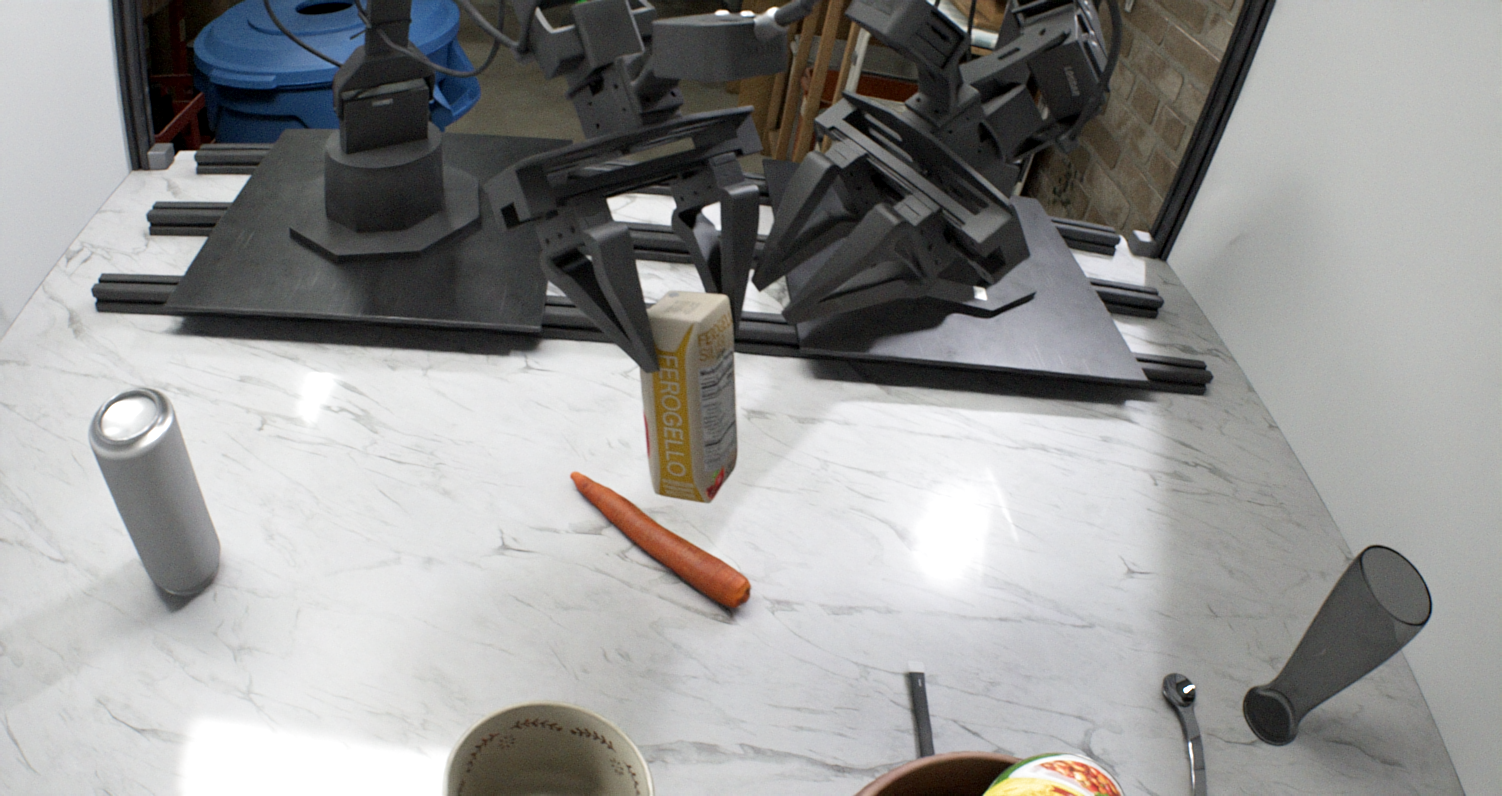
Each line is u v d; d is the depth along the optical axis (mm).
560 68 409
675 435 469
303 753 494
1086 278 1052
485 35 3450
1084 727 624
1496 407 638
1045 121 499
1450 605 672
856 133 489
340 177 805
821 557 707
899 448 817
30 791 399
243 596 566
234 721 494
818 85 2202
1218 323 1098
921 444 827
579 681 584
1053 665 664
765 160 1112
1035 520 780
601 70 413
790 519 730
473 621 601
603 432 763
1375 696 681
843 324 879
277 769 480
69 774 421
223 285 754
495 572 636
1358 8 799
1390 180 781
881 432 829
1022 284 989
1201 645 701
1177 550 783
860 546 722
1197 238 1148
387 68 768
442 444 716
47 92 692
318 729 510
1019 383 926
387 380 757
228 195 928
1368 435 816
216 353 737
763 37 358
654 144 481
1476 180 656
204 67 1399
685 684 600
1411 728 656
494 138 1042
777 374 862
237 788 461
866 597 685
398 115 815
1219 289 1098
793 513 736
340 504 648
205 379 710
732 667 617
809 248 495
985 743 603
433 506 668
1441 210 708
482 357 803
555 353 826
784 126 2591
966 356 879
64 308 733
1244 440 935
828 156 486
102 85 812
